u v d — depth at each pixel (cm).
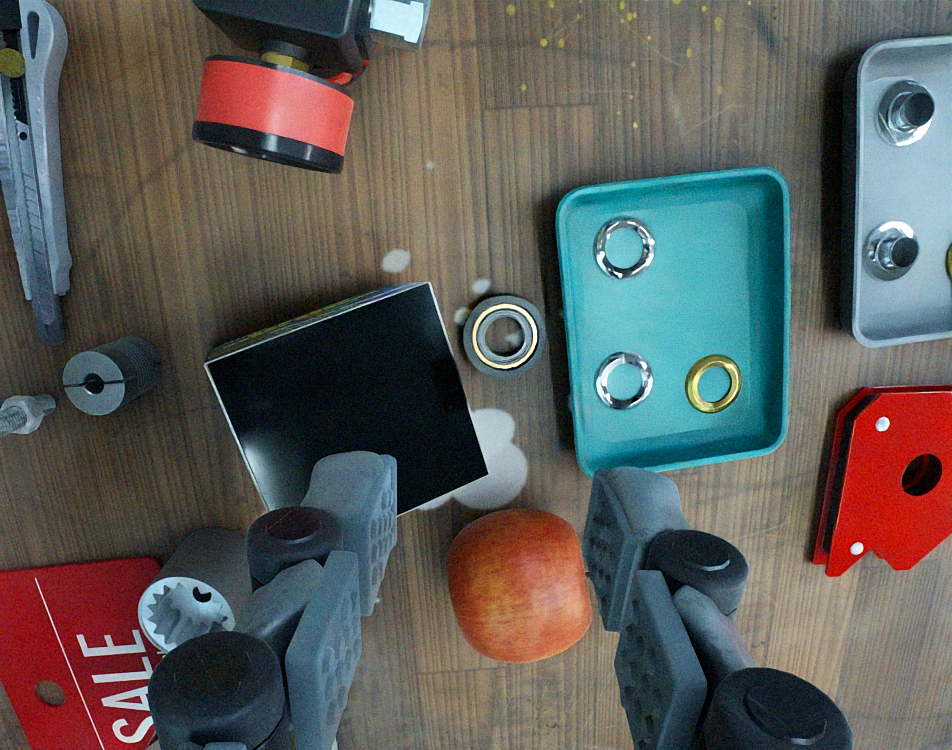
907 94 22.6
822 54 23.0
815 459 28.2
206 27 22.3
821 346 26.6
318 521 8.3
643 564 8.4
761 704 5.6
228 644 6.1
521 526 24.4
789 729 5.3
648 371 26.2
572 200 23.2
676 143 24.0
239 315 25.6
